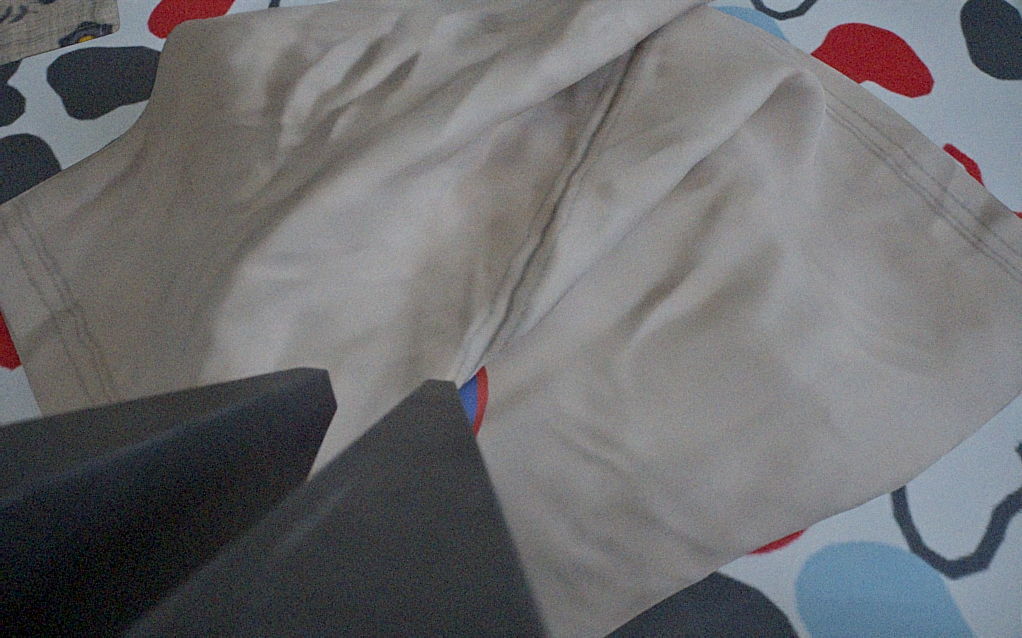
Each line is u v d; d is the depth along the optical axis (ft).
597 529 0.450
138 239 0.675
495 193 0.544
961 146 0.695
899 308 0.595
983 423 0.540
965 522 0.526
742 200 0.542
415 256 0.519
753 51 0.586
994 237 0.635
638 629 0.502
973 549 0.517
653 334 0.495
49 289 0.659
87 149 0.750
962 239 0.636
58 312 0.646
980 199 0.655
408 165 0.465
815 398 0.464
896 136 0.696
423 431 0.215
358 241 0.486
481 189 0.551
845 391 0.475
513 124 0.593
